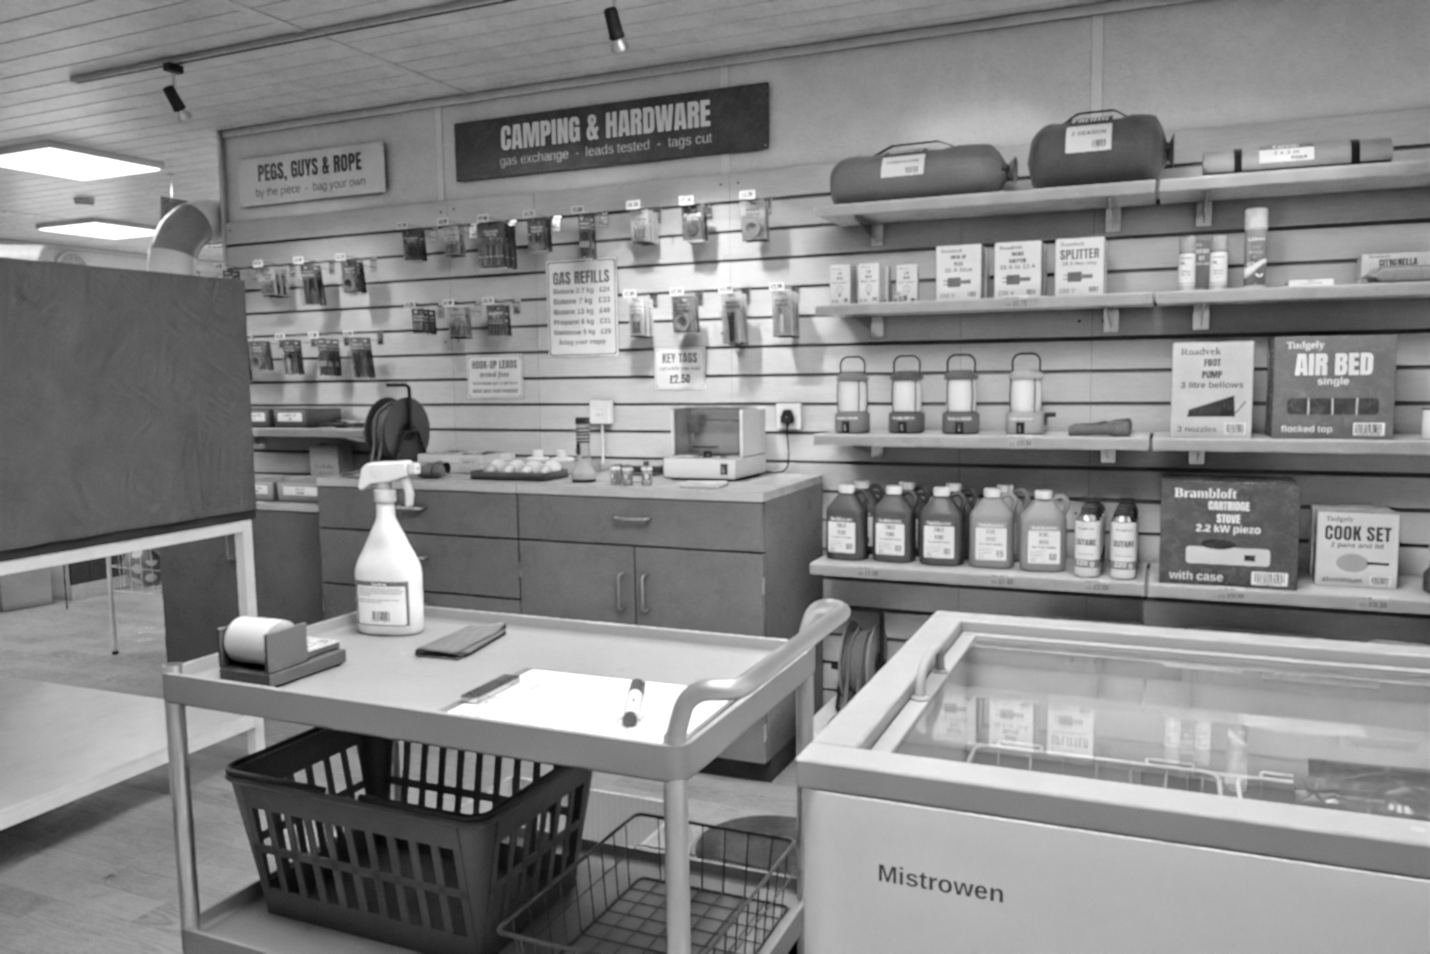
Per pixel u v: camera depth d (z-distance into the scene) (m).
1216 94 3.032
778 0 3.075
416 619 1.622
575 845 1.514
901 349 3.453
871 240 3.454
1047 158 2.974
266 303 4.533
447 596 3.547
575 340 3.934
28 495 2.514
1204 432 2.857
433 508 3.535
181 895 1.383
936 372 3.428
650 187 3.756
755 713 1.242
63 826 2.945
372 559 1.614
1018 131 3.259
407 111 4.165
